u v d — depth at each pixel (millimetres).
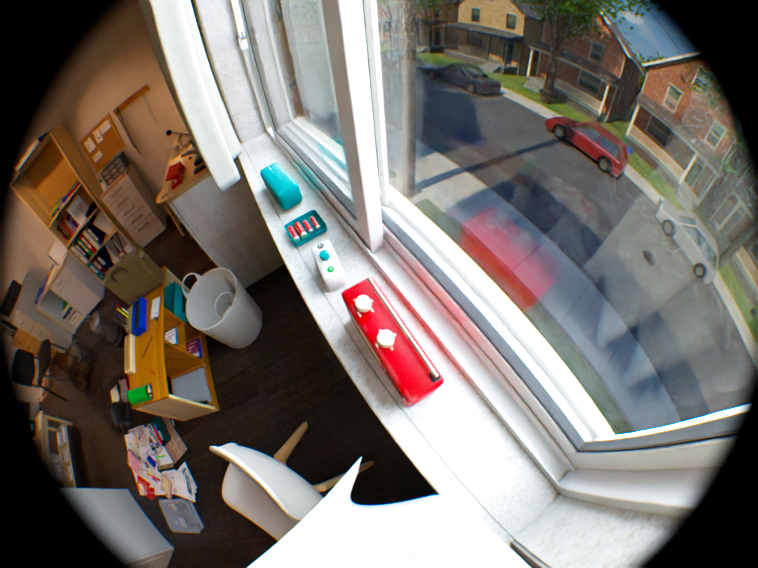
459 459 327
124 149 1291
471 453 330
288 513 339
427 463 328
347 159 376
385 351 333
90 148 935
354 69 231
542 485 273
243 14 380
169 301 1341
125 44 553
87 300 1413
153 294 1062
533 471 293
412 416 372
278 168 633
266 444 1068
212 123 498
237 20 446
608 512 122
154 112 1305
